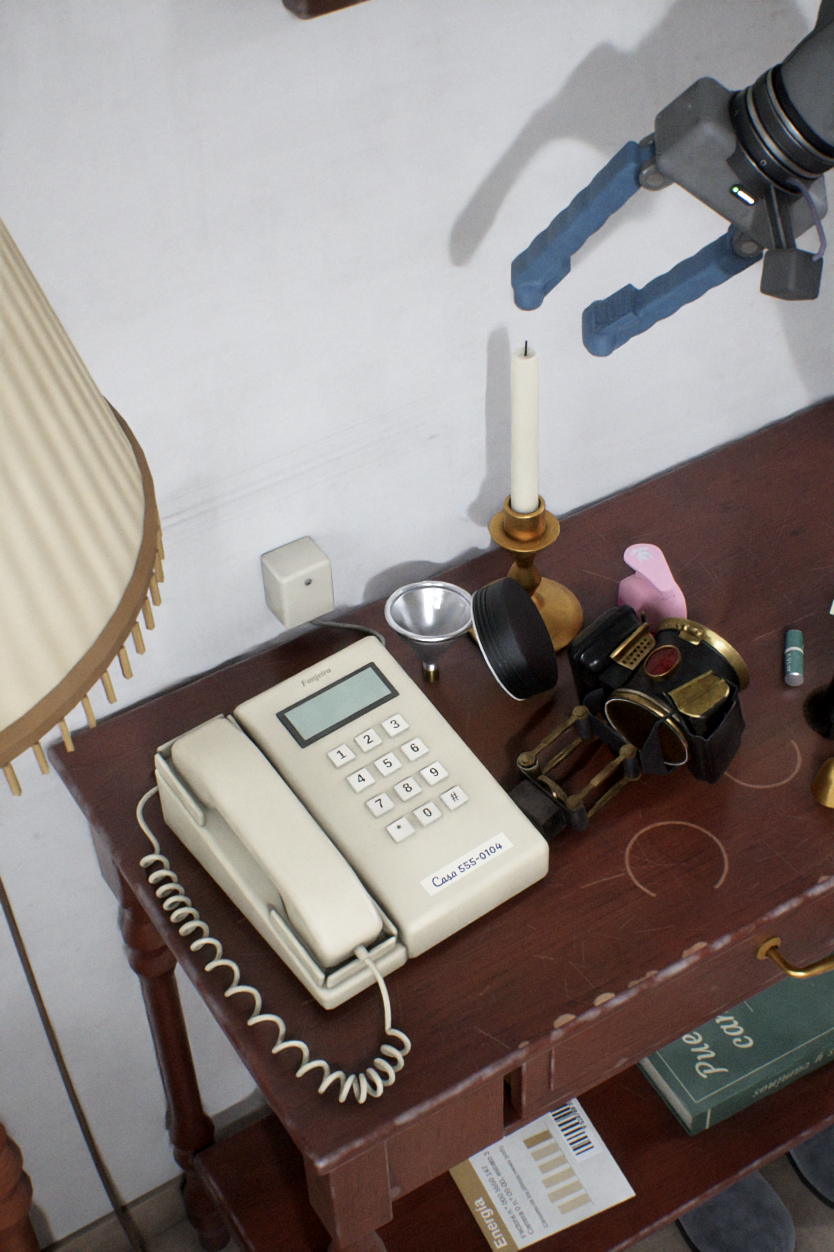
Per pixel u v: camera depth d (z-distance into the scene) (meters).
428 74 1.320
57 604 0.853
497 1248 1.770
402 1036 1.282
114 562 0.893
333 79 1.281
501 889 1.356
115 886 1.568
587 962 1.341
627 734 1.459
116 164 1.232
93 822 1.440
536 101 1.385
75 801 1.464
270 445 1.448
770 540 1.631
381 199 1.364
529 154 1.412
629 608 1.456
